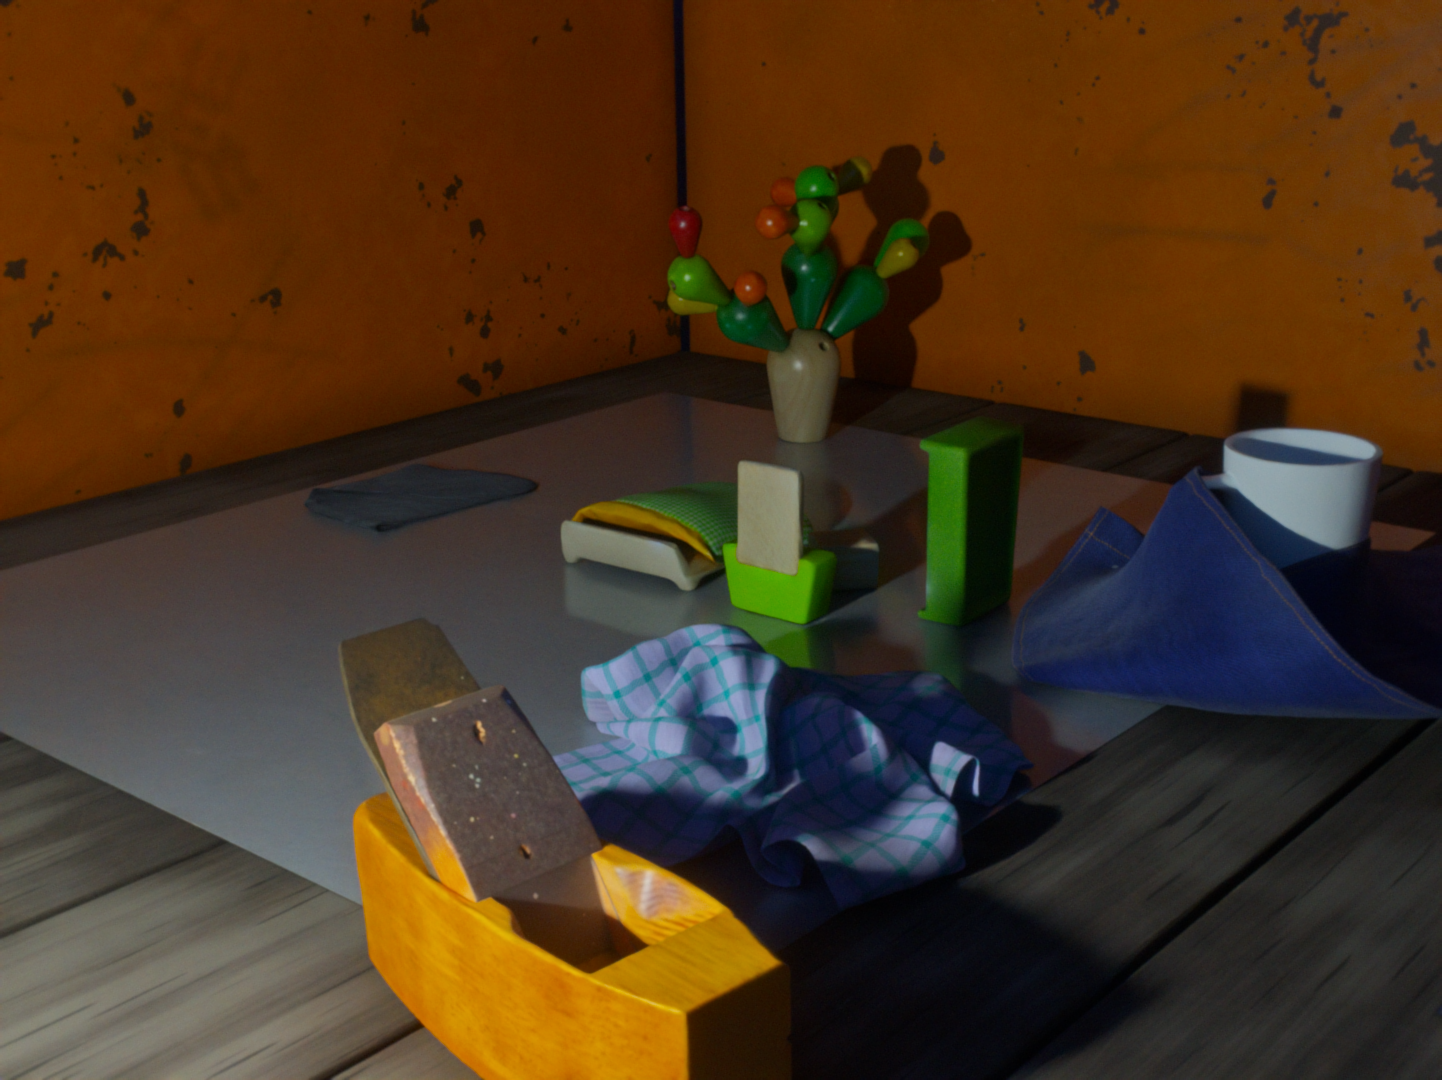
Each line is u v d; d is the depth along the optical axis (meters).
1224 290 1.456
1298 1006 0.687
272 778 0.889
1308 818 0.840
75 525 1.297
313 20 1.438
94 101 1.311
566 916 0.658
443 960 0.653
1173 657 0.938
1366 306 1.385
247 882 0.791
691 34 1.743
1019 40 1.520
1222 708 0.935
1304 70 1.372
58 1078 0.654
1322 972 0.709
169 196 1.371
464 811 0.650
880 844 0.769
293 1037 0.677
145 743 0.931
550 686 0.996
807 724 0.871
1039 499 1.321
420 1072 0.654
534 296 1.674
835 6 1.630
